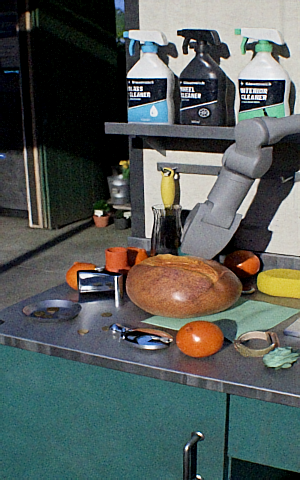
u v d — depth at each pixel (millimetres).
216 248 1455
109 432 1398
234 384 1203
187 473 1278
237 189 1408
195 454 1312
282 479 1610
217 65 1580
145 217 1904
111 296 1568
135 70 1655
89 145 5477
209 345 1270
